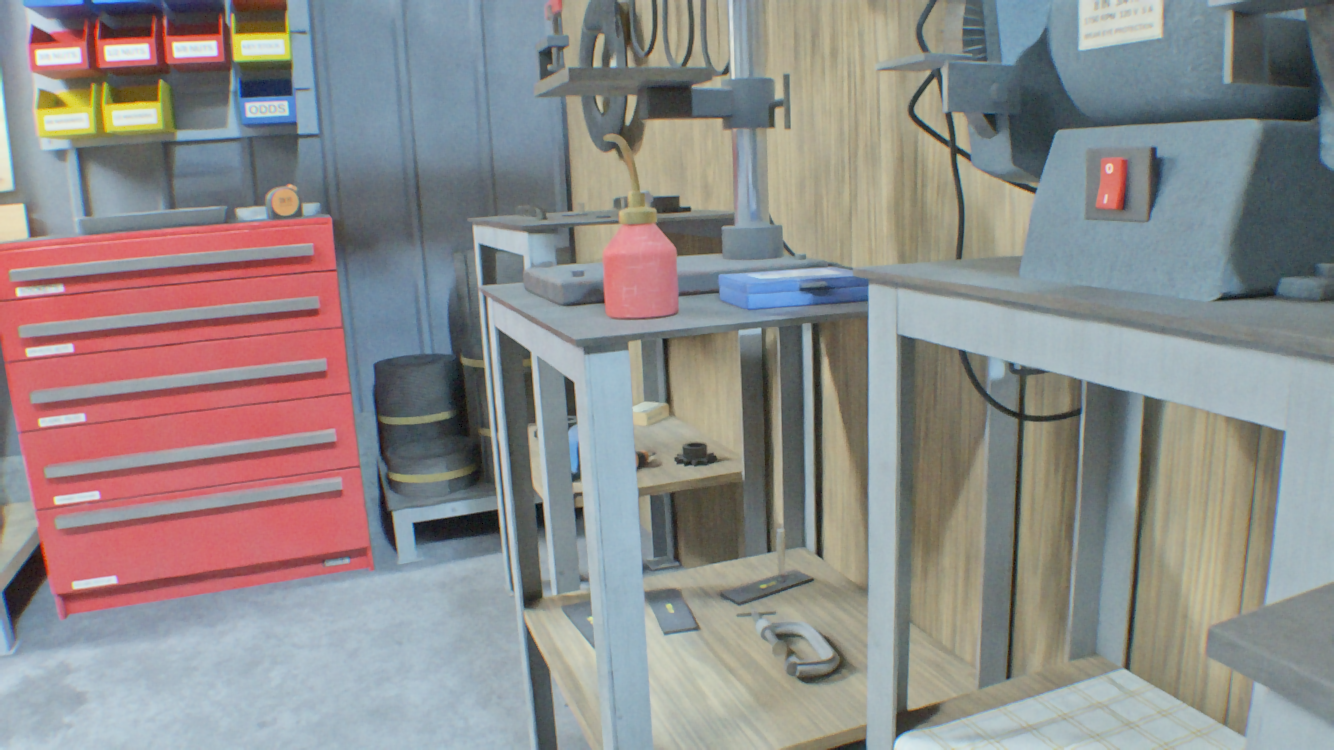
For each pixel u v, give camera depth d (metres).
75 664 1.942
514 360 1.440
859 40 1.361
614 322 0.984
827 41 1.444
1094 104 0.670
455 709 1.765
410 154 2.775
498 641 2.035
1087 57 0.644
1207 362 0.513
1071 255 0.674
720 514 2.117
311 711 1.762
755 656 1.313
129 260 2.030
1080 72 0.657
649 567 2.408
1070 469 1.069
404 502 2.462
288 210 2.296
